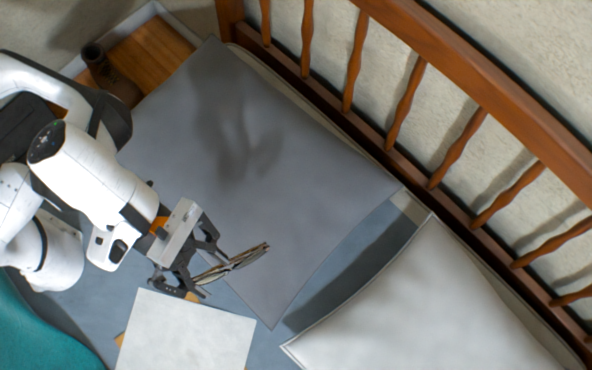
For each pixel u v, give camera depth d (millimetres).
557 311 1102
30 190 821
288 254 1027
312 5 1057
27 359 1042
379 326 962
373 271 1133
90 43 1764
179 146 1091
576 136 772
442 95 1014
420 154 1256
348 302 1042
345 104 1247
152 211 661
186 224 641
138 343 1069
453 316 960
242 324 1090
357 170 1105
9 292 1057
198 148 1092
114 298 1111
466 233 1203
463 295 978
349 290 1118
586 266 978
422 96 1074
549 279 1142
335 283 1123
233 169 1073
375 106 1266
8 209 797
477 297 980
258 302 1022
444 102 1026
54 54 1770
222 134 1107
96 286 1120
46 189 627
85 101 684
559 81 725
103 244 641
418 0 864
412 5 820
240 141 1099
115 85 1801
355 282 1124
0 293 1053
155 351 1063
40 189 636
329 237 1059
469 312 962
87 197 601
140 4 1943
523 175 879
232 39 1456
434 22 807
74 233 1166
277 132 1096
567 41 656
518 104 754
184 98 1136
